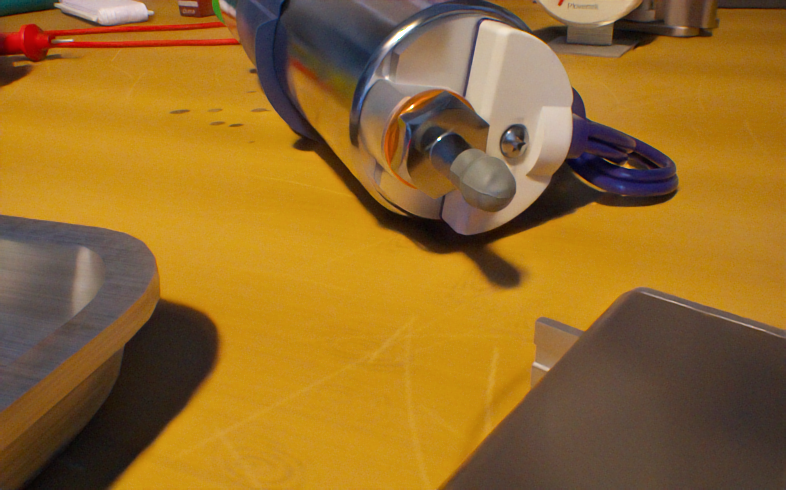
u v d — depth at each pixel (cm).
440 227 15.5
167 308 12.7
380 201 14.4
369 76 12.8
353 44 13.7
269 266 14.1
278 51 18.0
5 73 33.6
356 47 13.5
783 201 16.2
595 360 6.1
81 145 22.2
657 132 21.4
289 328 11.9
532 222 15.6
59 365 7.5
